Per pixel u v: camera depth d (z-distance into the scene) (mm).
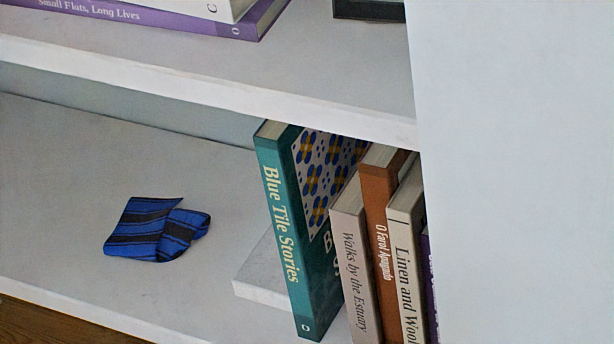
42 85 1366
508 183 533
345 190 908
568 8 456
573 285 557
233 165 1235
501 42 482
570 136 497
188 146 1272
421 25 497
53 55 875
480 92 505
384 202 867
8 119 1360
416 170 882
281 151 885
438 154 543
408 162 880
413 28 500
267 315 1063
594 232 528
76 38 872
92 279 1133
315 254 981
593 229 527
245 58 820
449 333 629
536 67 482
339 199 901
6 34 891
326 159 962
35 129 1337
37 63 891
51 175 1268
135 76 844
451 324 623
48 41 875
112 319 1101
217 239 1150
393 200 860
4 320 1646
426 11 490
